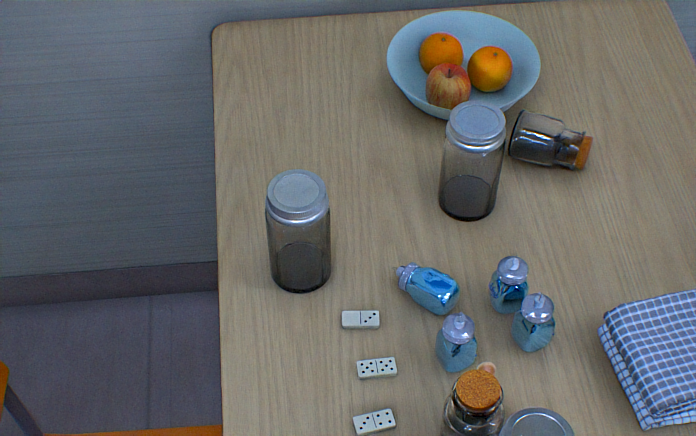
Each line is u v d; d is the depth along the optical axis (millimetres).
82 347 2175
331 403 1234
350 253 1377
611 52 1628
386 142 1506
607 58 1619
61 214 2031
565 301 1326
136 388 2112
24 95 1785
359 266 1363
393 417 1213
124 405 2087
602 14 1687
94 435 1542
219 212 1423
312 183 1245
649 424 1189
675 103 1555
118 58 1741
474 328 1210
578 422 1217
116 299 2253
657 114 1541
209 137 1906
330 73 1600
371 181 1458
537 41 1646
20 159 1903
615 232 1398
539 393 1241
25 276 2166
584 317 1311
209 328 2204
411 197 1439
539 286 1341
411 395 1240
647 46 1637
